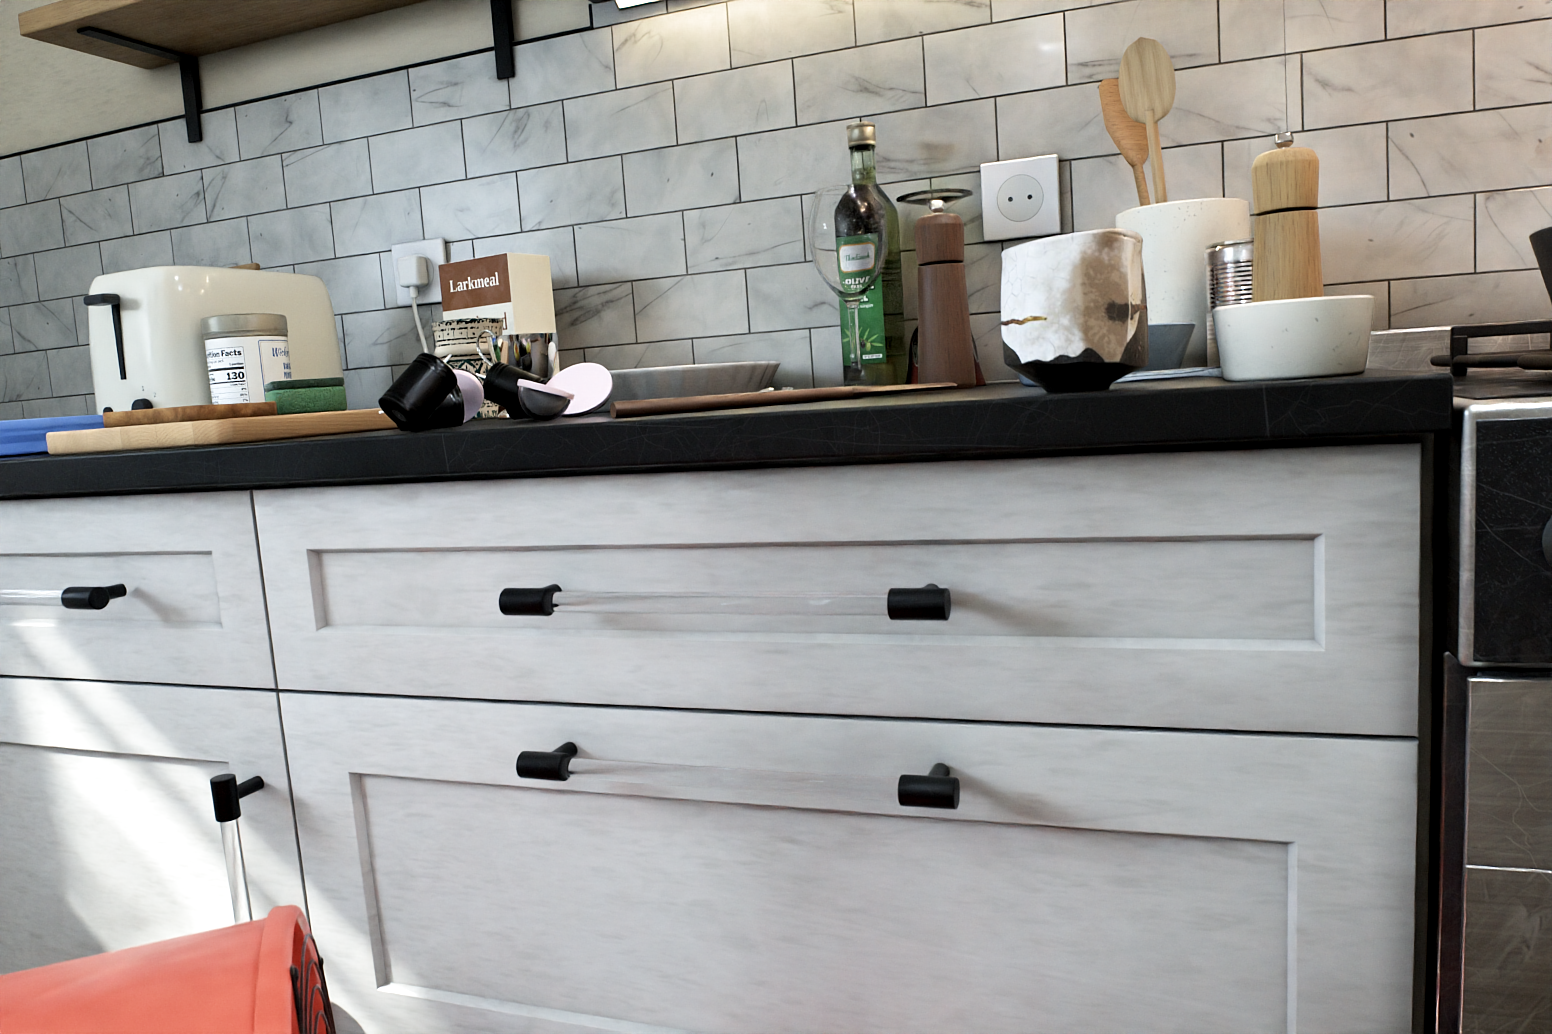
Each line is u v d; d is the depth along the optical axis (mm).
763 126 1280
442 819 830
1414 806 588
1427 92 1046
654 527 724
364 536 808
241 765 886
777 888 738
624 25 1322
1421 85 1047
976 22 1182
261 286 1245
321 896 876
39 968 421
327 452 780
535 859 805
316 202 1516
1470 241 1051
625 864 778
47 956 1023
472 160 1421
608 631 754
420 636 803
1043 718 652
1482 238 1048
